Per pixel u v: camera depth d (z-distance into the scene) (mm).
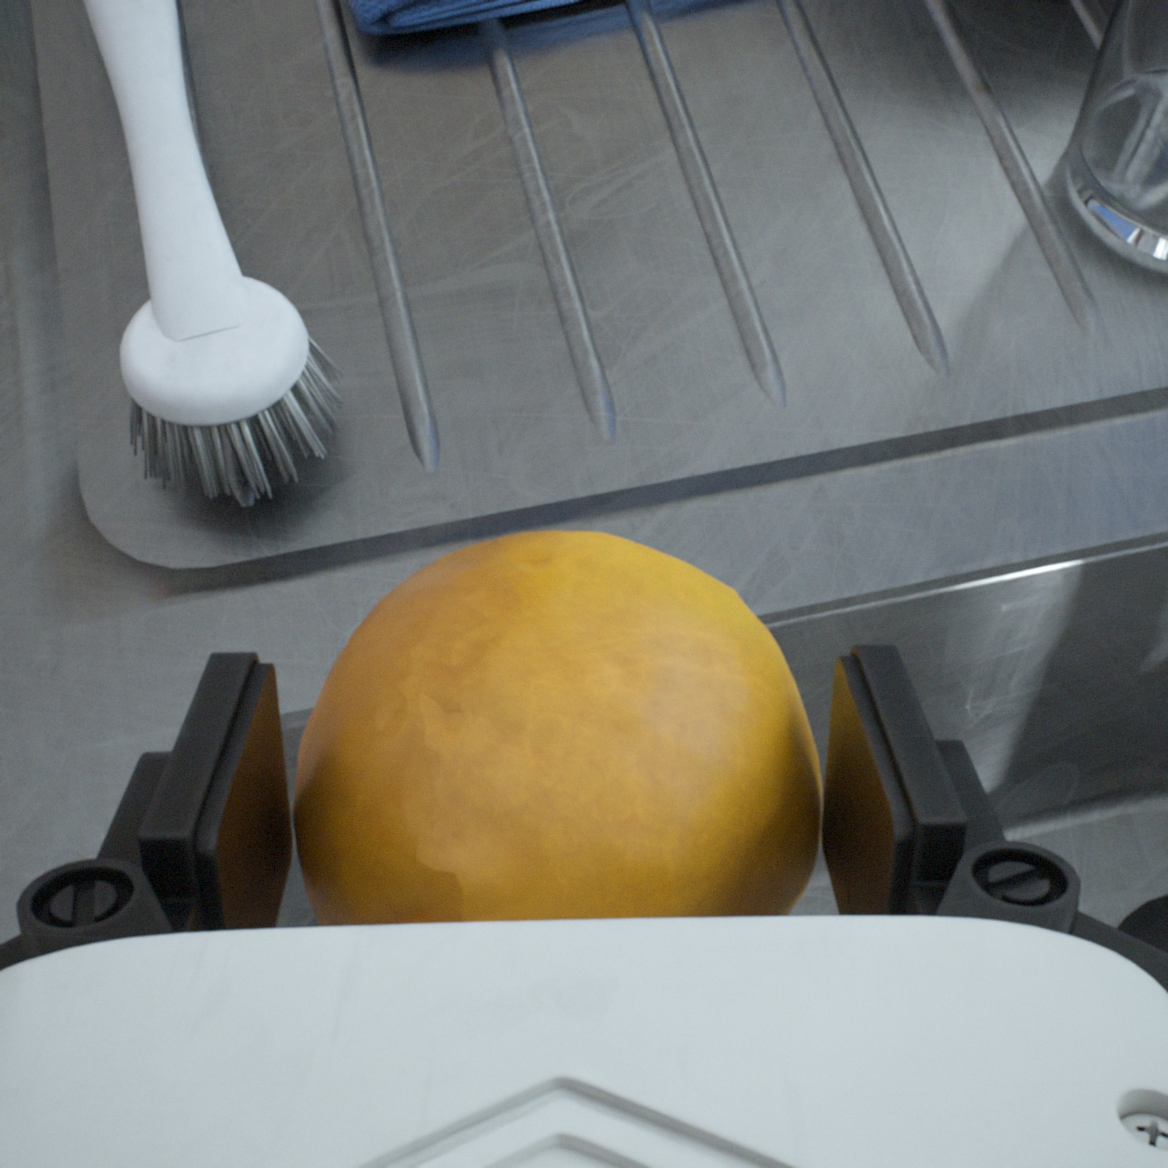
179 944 120
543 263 413
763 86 449
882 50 459
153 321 353
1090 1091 109
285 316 354
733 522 371
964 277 419
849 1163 102
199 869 156
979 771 475
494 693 176
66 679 341
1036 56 461
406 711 179
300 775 196
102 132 426
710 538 368
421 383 390
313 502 374
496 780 173
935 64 457
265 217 415
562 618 181
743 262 416
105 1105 105
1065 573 376
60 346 390
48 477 368
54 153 421
